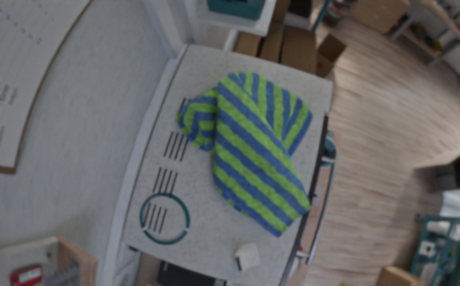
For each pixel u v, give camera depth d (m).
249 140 0.305
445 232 1.024
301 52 1.255
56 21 0.123
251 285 0.307
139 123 0.387
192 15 0.414
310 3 1.326
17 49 0.093
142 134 0.388
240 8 0.420
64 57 0.164
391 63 1.677
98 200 0.300
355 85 1.620
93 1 0.167
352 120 1.557
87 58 0.200
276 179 0.310
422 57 1.713
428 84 1.636
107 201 0.330
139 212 0.335
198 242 0.324
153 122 0.392
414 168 1.432
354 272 1.304
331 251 1.355
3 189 0.112
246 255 0.300
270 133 0.314
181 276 0.526
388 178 1.452
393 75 1.647
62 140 0.197
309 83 0.377
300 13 1.334
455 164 1.190
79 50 0.182
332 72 1.645
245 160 0.312
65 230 0.219
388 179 1.450
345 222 1.397
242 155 0.312
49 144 0.176
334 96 1.600
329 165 0.517
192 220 0.332
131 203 0.338
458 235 0.784
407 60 1.693
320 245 1.369
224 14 0.461
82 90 0.210
